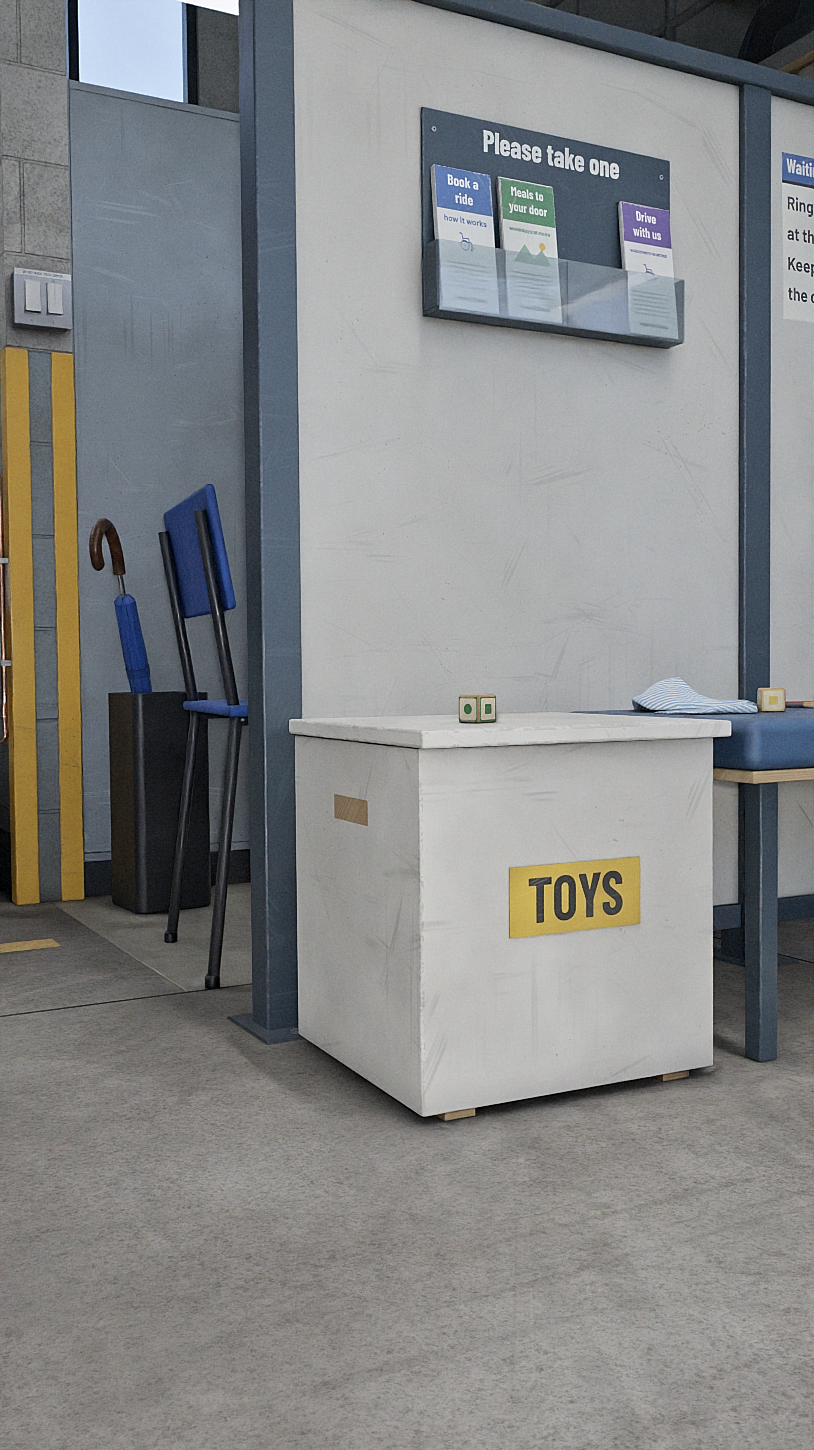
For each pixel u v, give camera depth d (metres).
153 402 2.982
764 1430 0.870
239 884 3.104
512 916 1.486
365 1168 1.332
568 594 2.058
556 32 1.997
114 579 2.952
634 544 2.115
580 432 2.059
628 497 2.107
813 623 2.305
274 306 1.797
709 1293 1.060
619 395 2.092
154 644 3.001
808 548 2.294
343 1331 1.005
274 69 1.786
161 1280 1.092
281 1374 0.944
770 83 2.195
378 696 1.906
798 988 2.057
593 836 1.533
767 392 2.221
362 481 1.883
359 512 1.882
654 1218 1.205
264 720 1.811
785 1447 0.851
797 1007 1.943
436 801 1.440
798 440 2.274
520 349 2.002
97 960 2.302
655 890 1.575
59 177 2.847
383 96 1.879
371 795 1.545
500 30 1.967
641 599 2.125
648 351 2.116
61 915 2.731
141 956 2.331
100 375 2.923
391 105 1.886
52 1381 0.938
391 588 1.911
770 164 2.208
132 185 2.943
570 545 2.057
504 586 2.002
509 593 2.006
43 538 2.856
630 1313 1.029
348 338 1.866
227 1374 0.945
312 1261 1.124
